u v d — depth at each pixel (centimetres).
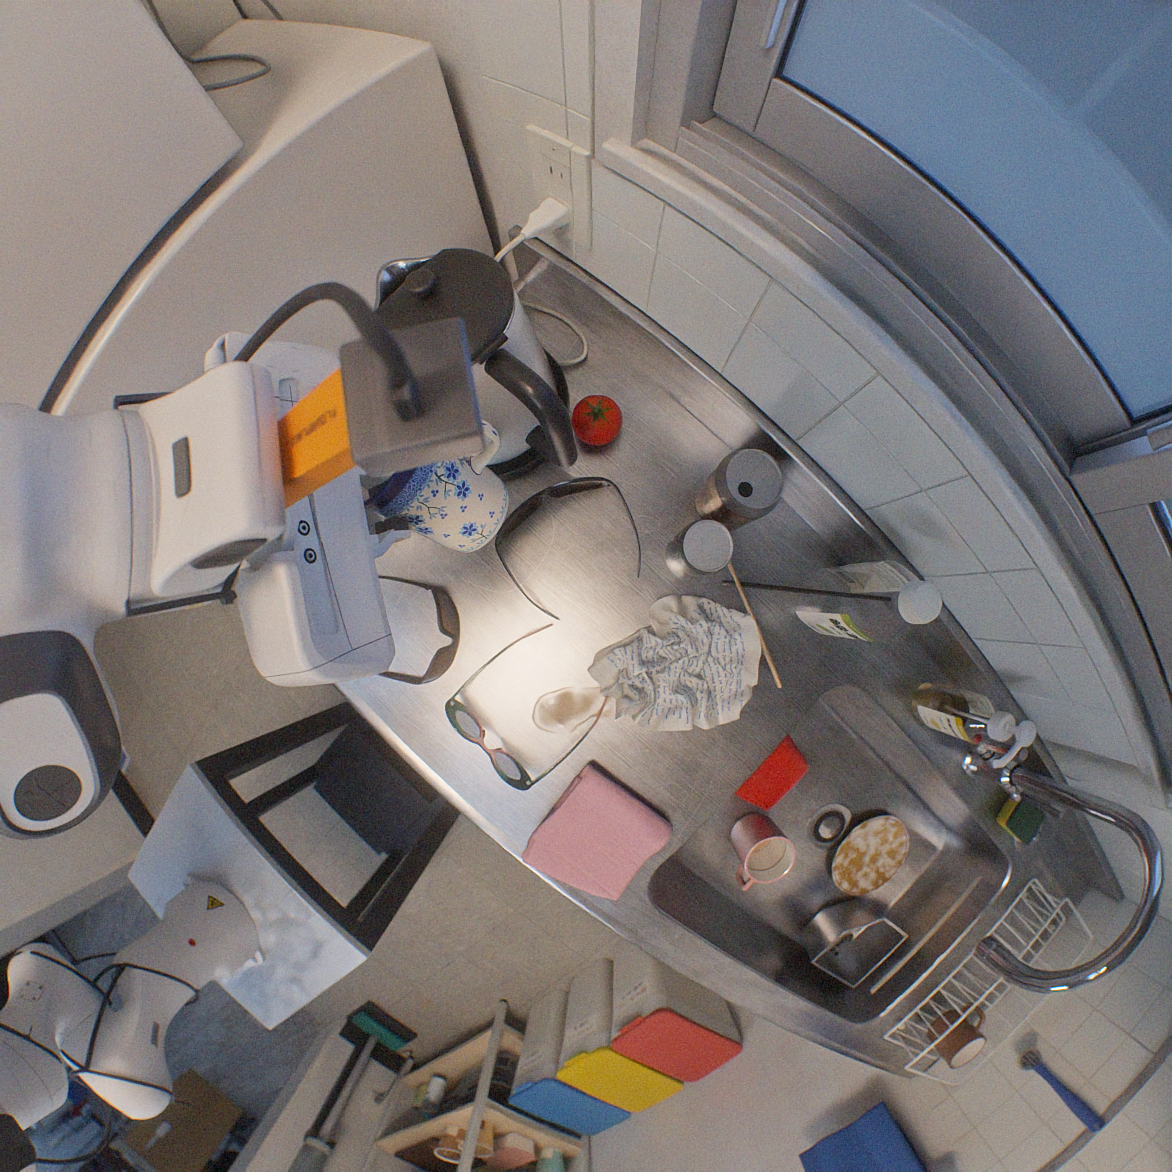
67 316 17.2
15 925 45.7
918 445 31.1
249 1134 116.5
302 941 49.7
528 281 55.2
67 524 9.5
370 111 24.8
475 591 54.1
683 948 51.6
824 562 54.3
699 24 15.5
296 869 54.0
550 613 53.6
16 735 7.6
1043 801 41.9
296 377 22.1
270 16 25.0
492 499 34.0
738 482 42.5
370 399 13.0
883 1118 41.8
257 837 52.7
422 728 53.2
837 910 66.2
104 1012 19.6
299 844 131.6
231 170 21.5
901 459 34.0
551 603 54.0
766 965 54.7
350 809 108.3
